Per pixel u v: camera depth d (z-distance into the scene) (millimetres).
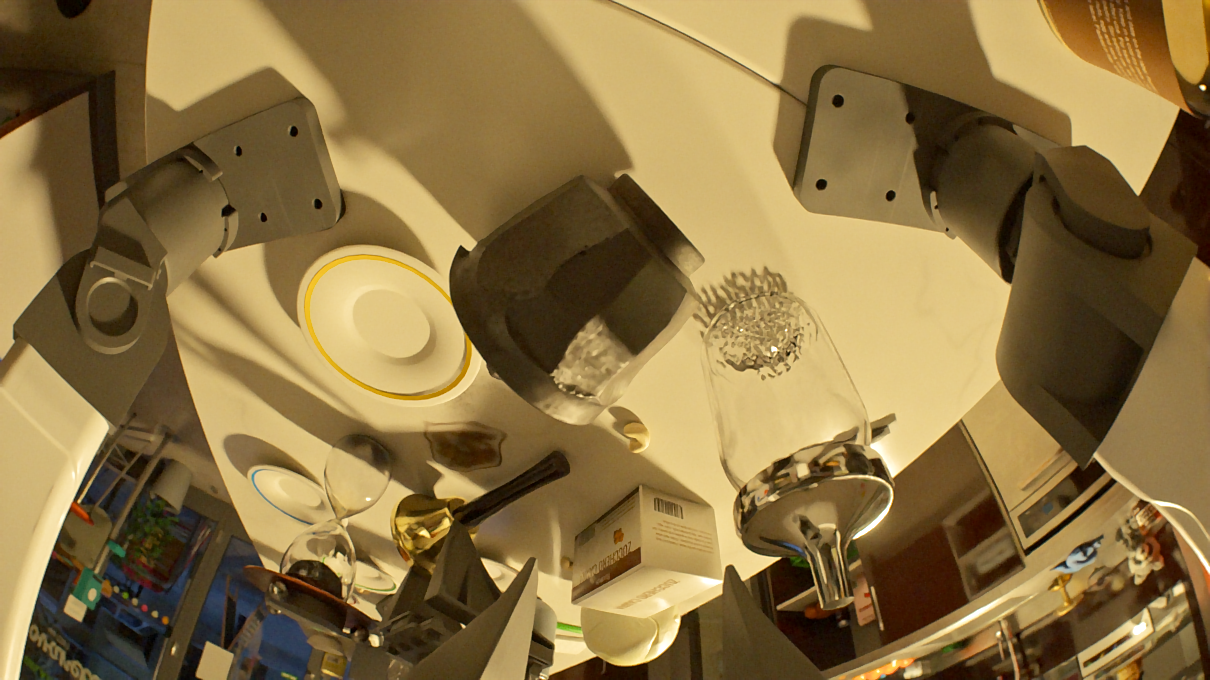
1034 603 966
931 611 1039
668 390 290
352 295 245
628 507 357
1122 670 428
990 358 257
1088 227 75
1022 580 771
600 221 158
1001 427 1055
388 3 152
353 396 311
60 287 101
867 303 238
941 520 1154
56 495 86
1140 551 511
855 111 162
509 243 169
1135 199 65
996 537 930
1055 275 86
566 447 332
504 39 165
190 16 139
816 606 1649
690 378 282
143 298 134
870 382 277
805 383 280
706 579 323
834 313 244
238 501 463
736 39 158
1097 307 72
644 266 156
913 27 139
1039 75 132
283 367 297
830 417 301
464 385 273
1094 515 624
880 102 157
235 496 455
